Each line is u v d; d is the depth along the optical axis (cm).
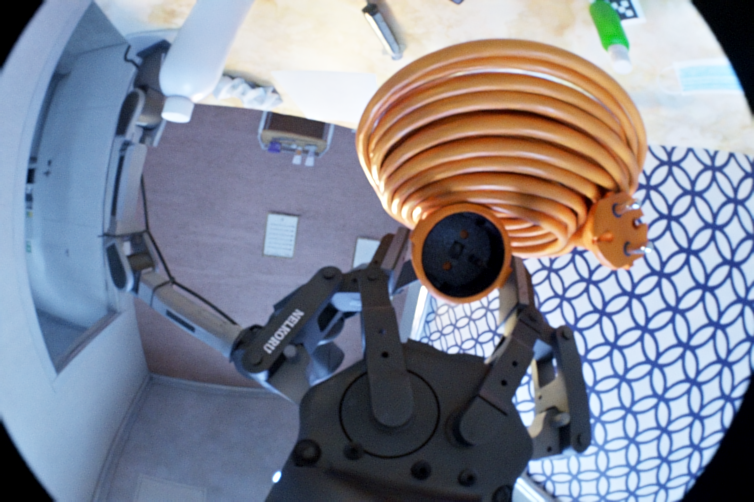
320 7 20.9
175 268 147.3
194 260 152.1
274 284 176.3
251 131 150.4
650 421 14.7
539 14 13.8
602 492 14.5
